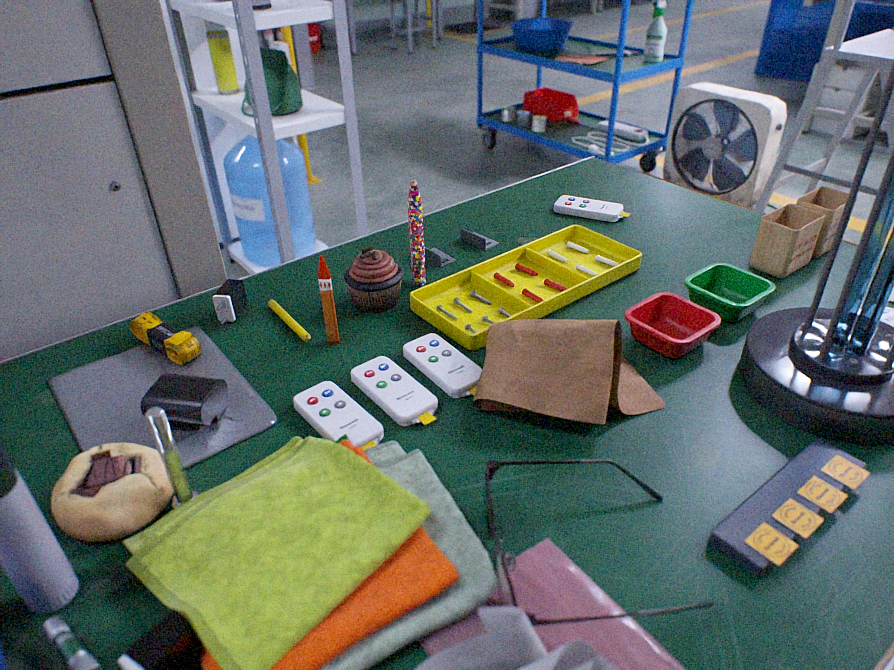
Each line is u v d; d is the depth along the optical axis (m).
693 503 0.501
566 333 0.570
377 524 0.454
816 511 0.477
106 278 0.722
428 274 0.800
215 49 2.024
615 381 0.569
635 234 0.874
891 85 0.483
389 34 6.036
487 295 0.749
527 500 0.508
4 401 0.622
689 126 2.791
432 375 0.625
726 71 4.631
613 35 5.740
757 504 0.484
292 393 0.621
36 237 0.661
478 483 0.523
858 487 0.510
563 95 3.359
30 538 0.406
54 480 0.537
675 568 0.455
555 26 3.182
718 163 2.747
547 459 0.543
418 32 5.555
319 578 0.420
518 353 0.584
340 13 1.777
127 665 0.373
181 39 2.073
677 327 0.689
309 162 3.087
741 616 0.425
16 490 0.391
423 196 2.956
